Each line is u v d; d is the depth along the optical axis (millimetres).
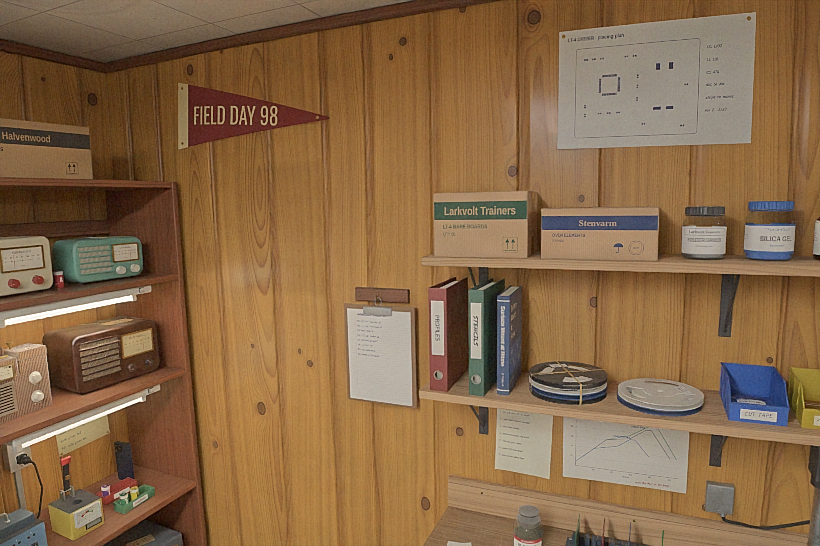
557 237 1166
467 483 1501
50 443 1746
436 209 1263
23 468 1662
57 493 1769
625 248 1108
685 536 1283
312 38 1541
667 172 1220
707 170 1187
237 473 1878
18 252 1380
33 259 1419
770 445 1205
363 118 1512
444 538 1381
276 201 1663
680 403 1099
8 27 1451
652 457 1311
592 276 1317
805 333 1148
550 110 1306
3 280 1346
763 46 1111
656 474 1312
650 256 1090
